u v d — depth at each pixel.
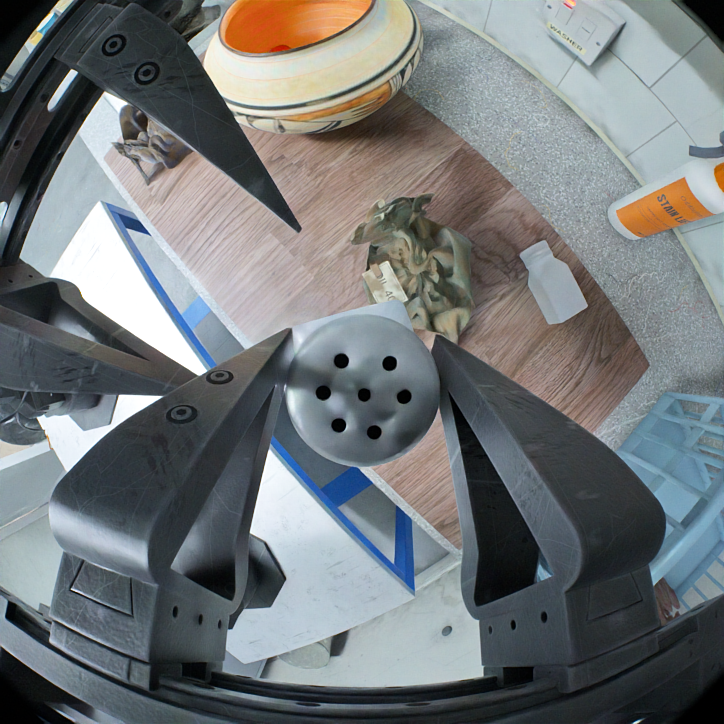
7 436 1.034
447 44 0.393
